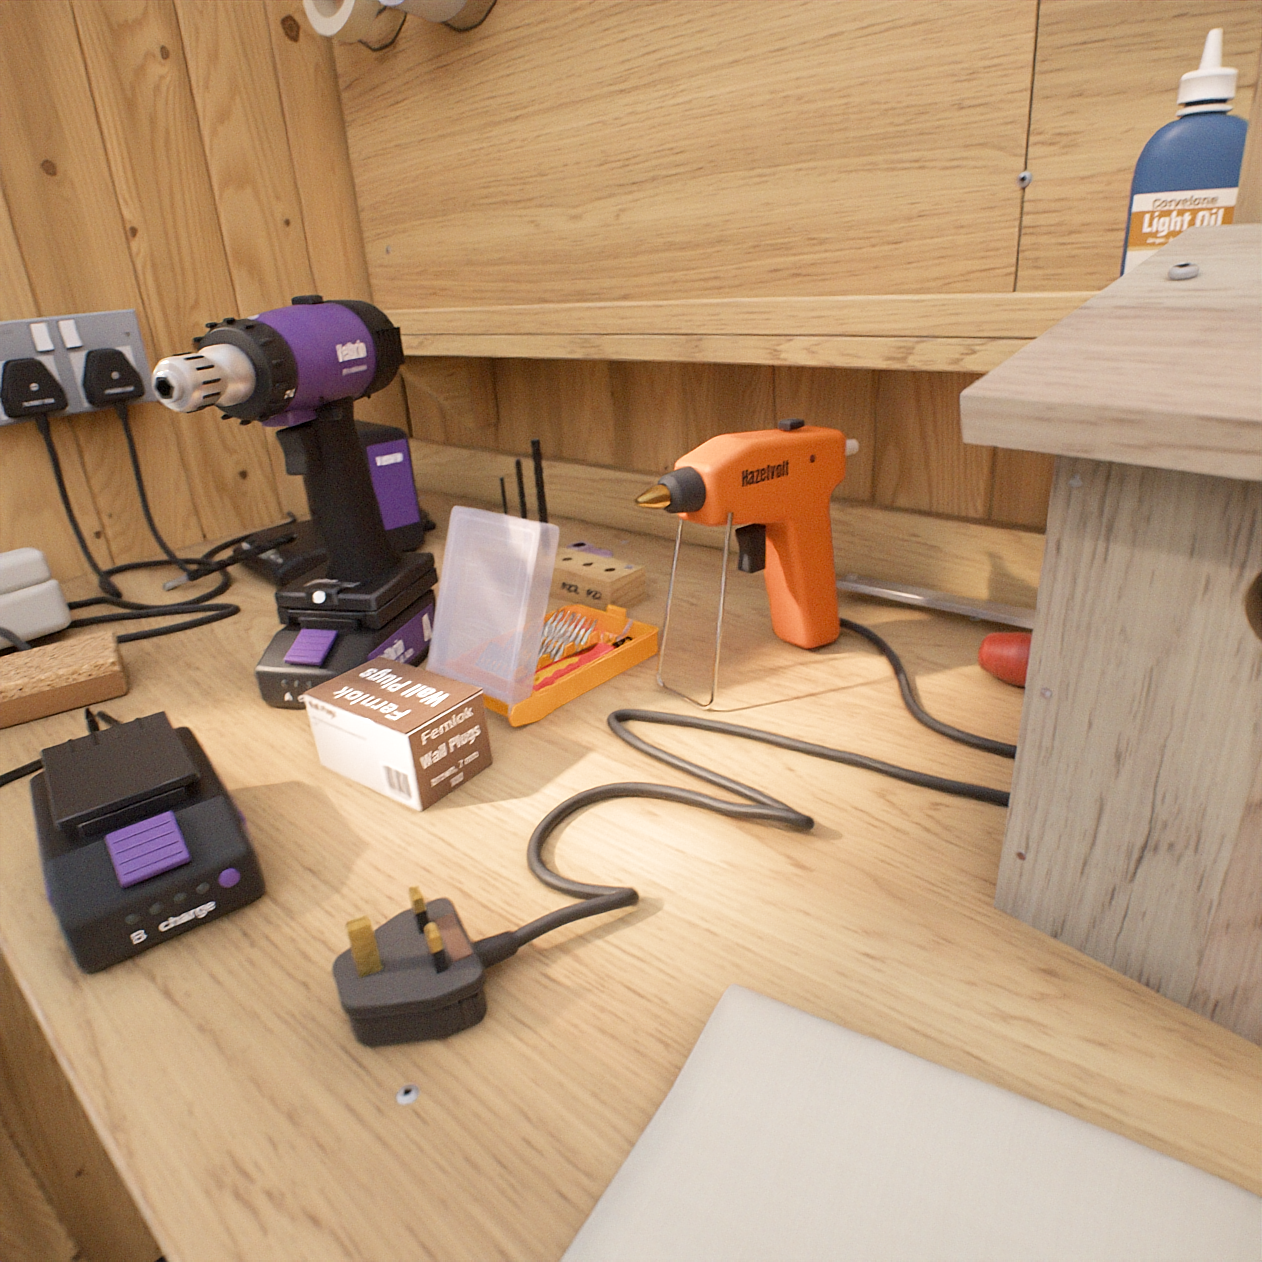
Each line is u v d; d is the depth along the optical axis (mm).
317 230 965
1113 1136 242
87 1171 992
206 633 683
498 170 807
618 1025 304
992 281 545
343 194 978
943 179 543
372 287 1010
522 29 731
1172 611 258
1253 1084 262
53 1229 973
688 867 382
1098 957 314
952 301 457
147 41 794
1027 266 527
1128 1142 240
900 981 314
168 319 868
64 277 790
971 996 305
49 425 756
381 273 989
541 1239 235
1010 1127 246
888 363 493
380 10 842
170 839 353
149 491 891
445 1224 240
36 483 810
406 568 585
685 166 669
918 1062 270
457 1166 257
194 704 564
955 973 315
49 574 667
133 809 362
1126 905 299
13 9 712
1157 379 224
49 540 829
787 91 593
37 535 820
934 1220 226
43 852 347
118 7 770
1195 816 271
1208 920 277
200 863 354
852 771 444
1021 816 323
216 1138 269
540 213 789
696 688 542
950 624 609
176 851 350
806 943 335
